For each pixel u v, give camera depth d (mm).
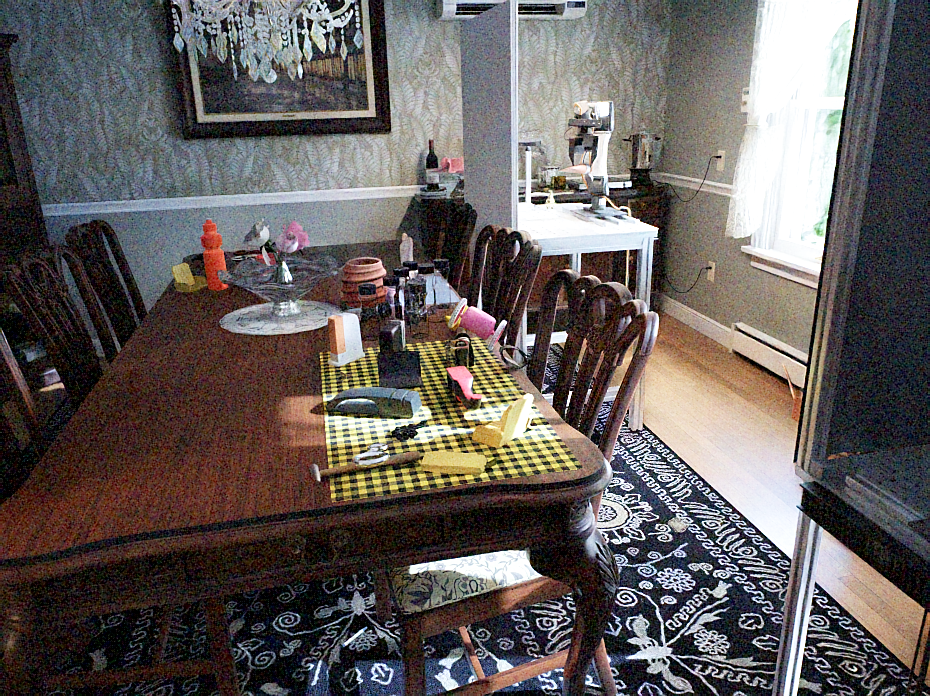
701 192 4321
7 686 1135
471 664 1674
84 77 3869
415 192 4447
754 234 3806
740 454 2948
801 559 1229
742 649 1910
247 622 2062
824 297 1095
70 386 2127
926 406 1237
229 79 4013
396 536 1268
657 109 4626
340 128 4192
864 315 1153
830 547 2333
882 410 1214
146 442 1452
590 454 1351
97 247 2818
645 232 2837
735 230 3776
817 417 1142
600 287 1691
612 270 4464
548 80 4415
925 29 1012
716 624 2002
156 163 4082
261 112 4097
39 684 1151
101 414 1592
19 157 3566
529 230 2921
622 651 1915
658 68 4542
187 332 2155
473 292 2580
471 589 1503
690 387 3635
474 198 3292
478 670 1645
